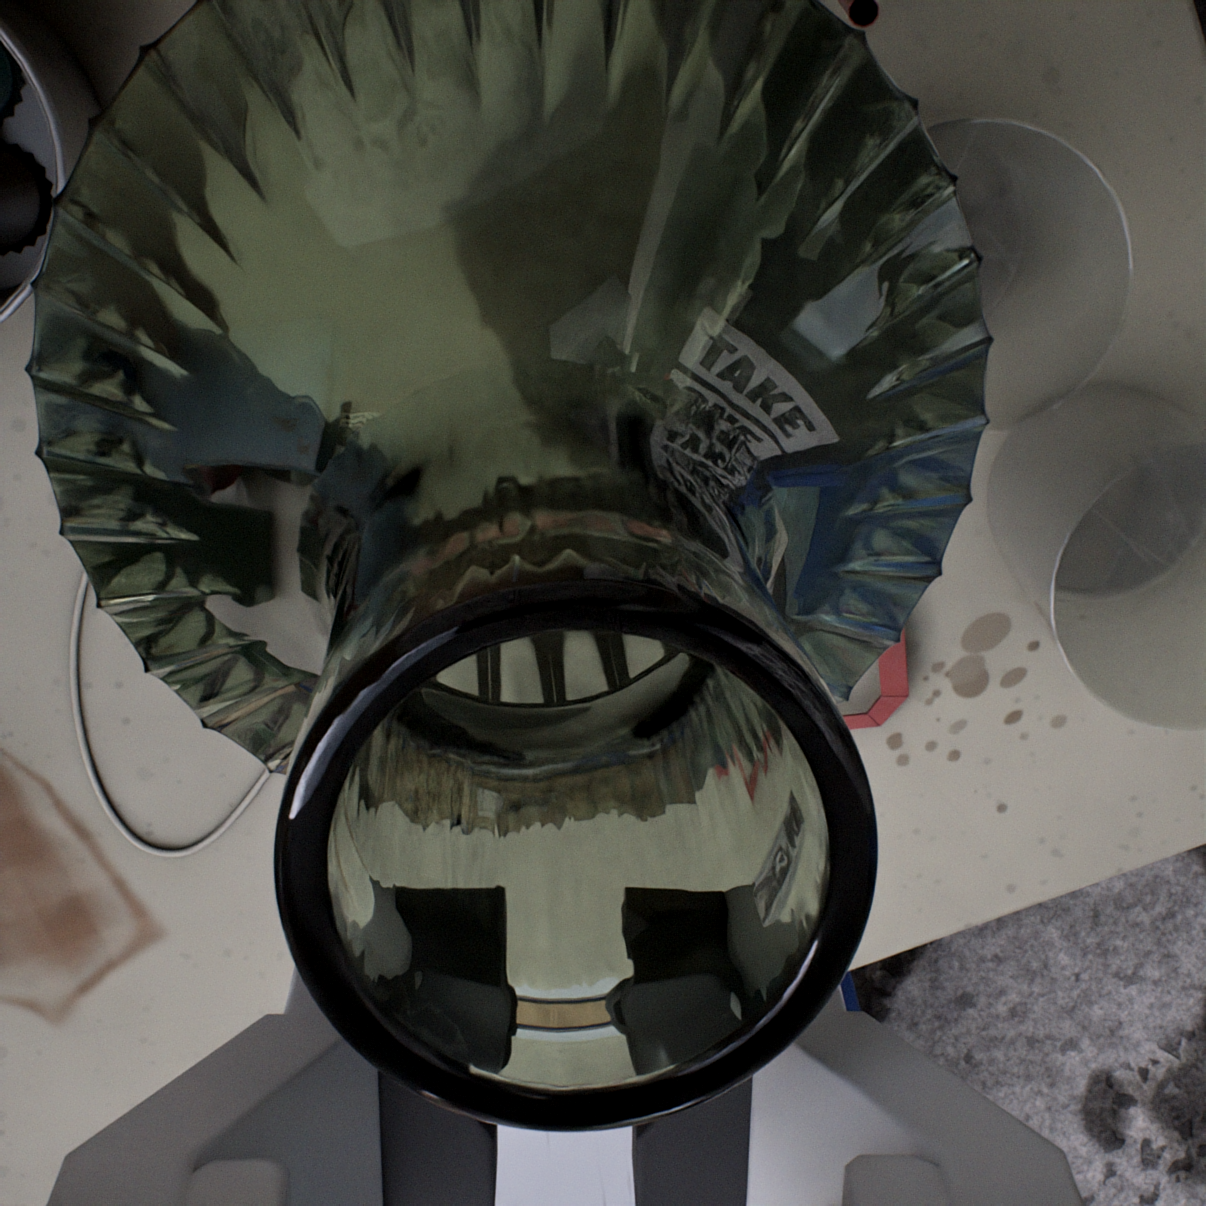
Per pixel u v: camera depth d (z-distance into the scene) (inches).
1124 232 23.08
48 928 25.71
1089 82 22.55
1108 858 25.58
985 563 24.32
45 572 24.21
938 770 25.17
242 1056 5.02
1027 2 22.27
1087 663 24.74
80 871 25.46
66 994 26.01
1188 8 22.32
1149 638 24.65
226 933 25.76
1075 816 25.39
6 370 23.43
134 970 25.91
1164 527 24.20
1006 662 24.73
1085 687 24.84
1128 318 23.40
